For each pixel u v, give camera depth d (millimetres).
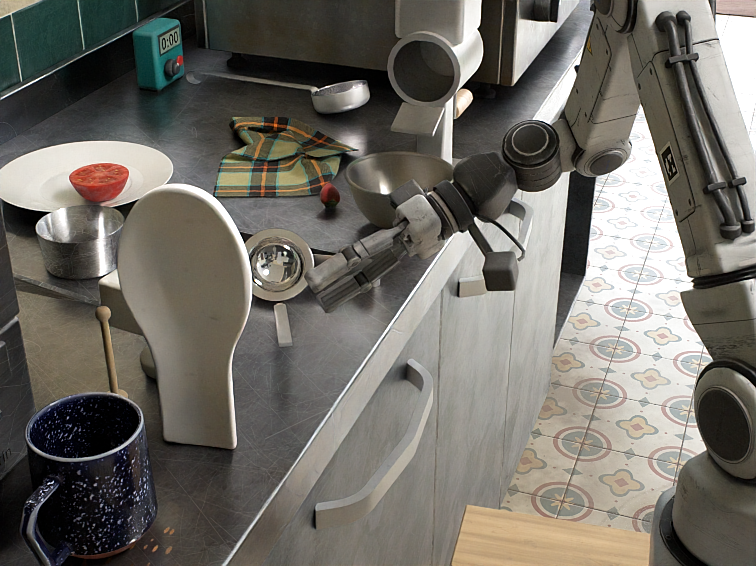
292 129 1481
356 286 943
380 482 1043
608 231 3259
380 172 1289
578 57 1800
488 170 920
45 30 1536
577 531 1027
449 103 1303
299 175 1365
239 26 1677
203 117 1549
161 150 1445
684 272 3043
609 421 2448
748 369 669
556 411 2481
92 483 746
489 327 1604
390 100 1610
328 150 1429
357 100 1524
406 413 1254
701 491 705
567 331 2775
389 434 1203
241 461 887
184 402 885
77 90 1598
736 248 672
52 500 756
